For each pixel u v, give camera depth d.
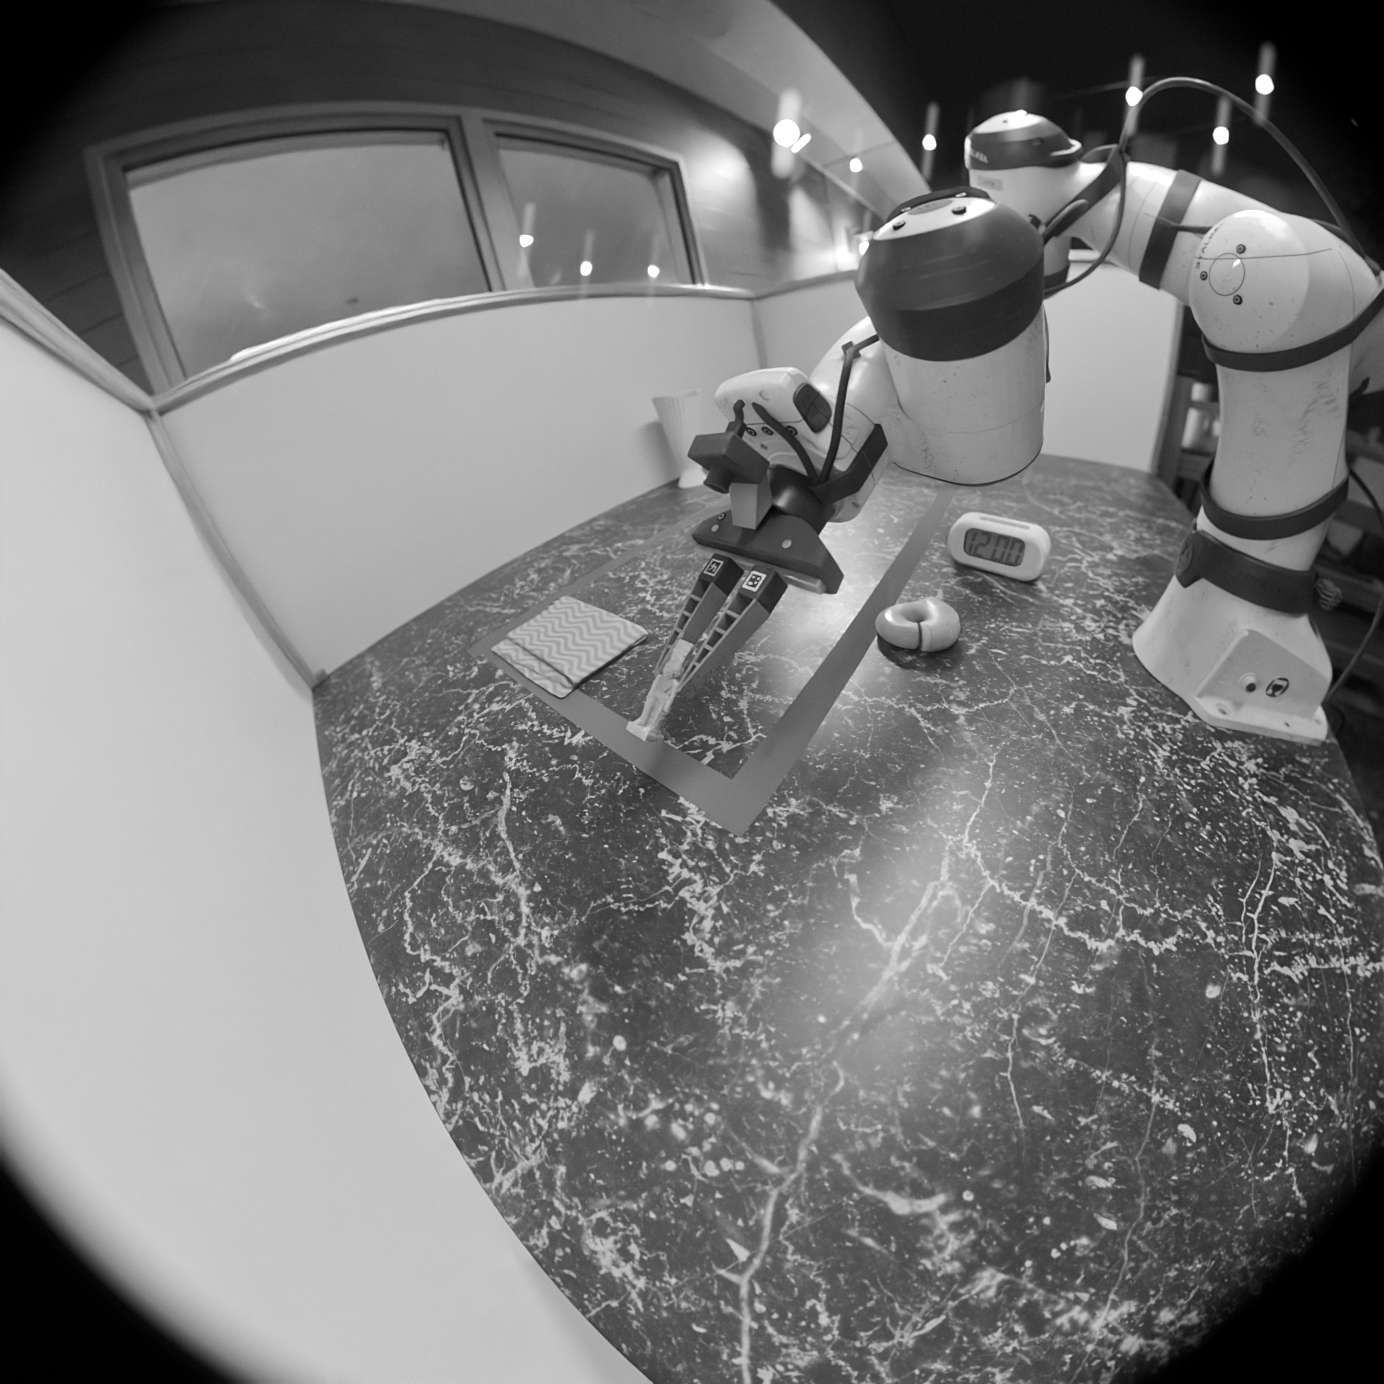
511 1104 0.147
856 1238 0.080
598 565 0.717
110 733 0.106
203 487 0.387
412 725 0.443
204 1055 0.061
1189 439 0.989
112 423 0.187
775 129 1.267
